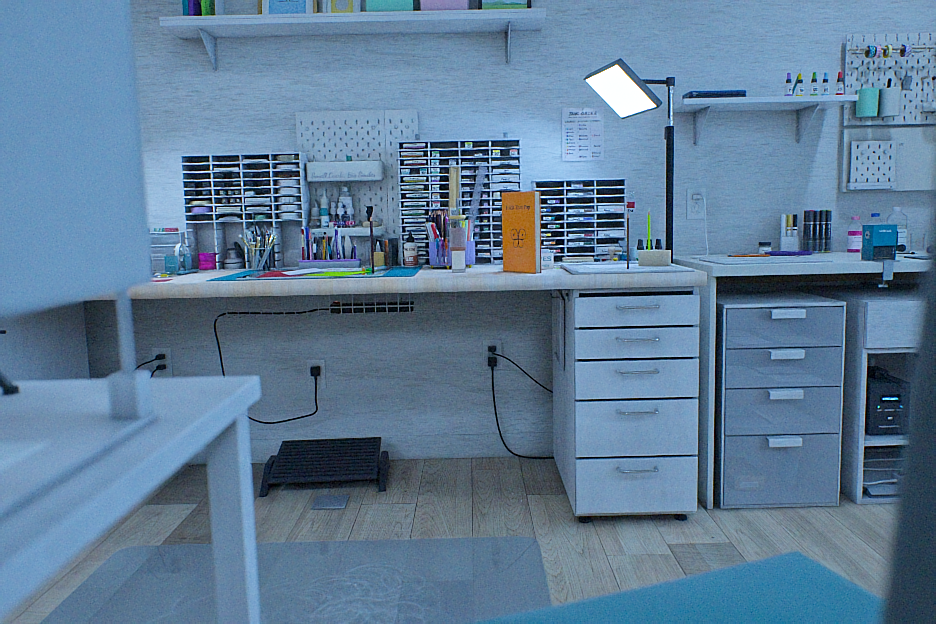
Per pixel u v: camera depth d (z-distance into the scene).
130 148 0.597
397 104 2.785
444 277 2.172
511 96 2.785
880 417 2.413
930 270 0.244
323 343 2.888
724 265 2.254
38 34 0.484
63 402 0.732
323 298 2.868
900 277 2.851
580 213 2.683
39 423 0.624
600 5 2.749
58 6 0.506
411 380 2.907
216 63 2.762
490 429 2.932
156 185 2.814
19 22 0.462
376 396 2.914
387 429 2.929
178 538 2.244
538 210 2.215
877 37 2.745
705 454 2.377
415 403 2.918
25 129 0.464
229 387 0.781
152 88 2.773
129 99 0.597
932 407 0.243
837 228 2.850
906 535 0.256
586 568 1.994
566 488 2.458
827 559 2.013
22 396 0.762
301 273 2.297
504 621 0.710
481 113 2.791
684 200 2.833
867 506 2.365
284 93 2.778
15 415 0.652
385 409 2.920
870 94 2.693
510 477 2.705
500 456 2.936
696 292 2.186
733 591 0.717
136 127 0.607
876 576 1.914
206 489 2.653
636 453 2.223
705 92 2.600
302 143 2.776
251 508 0.837
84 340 2.761
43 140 0.484
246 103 2.782
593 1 2.747
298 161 2.654
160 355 2.862
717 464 2.390
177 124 2.789
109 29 0.568
